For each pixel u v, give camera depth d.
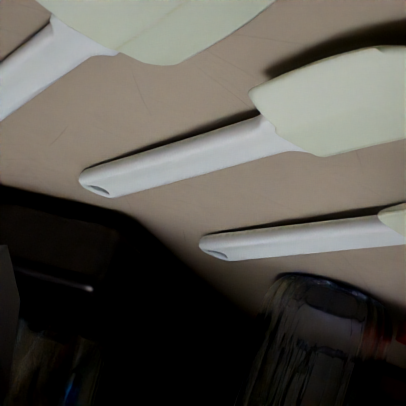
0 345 0.126
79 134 0.369
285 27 0.233
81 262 0.452
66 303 0.499
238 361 0.594
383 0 0.207
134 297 0.473
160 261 0.496
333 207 0.345
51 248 0.461
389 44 0.223
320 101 0.237
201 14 0.224
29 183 0.470
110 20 0.239
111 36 0.248
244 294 0.537
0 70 0.311
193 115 0.309
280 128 0.259
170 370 0.610
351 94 0.226
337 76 0.225
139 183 0.375
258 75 0.264
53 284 0.461
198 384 0.597
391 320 0.474
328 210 0.350
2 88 0.325
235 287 0.528
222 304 0.586
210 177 0.362
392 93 0.219
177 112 0.311
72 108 0.343
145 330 0.501
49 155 0.411
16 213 0.478
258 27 0.238
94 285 0.447
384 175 0.300
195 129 0.320
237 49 0.253
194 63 0.271
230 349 0.581
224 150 0.301
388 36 0.220
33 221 0.472
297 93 0.241
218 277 0.520
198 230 0.441
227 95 0.284
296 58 0.246
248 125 0.280
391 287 0.418
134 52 0.256
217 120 0.305
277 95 0.248
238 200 0.377
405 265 0.381
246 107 0.287
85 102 0.333
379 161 0.291
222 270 0.500
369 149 0.285
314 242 0.364
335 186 0.324
